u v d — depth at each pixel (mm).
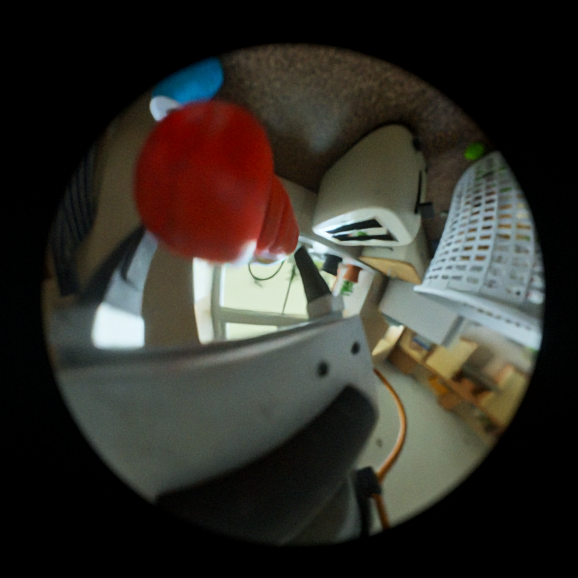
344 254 428
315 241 370
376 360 1508
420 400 802
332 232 272
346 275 622
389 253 305
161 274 253
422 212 80
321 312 65
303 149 146
